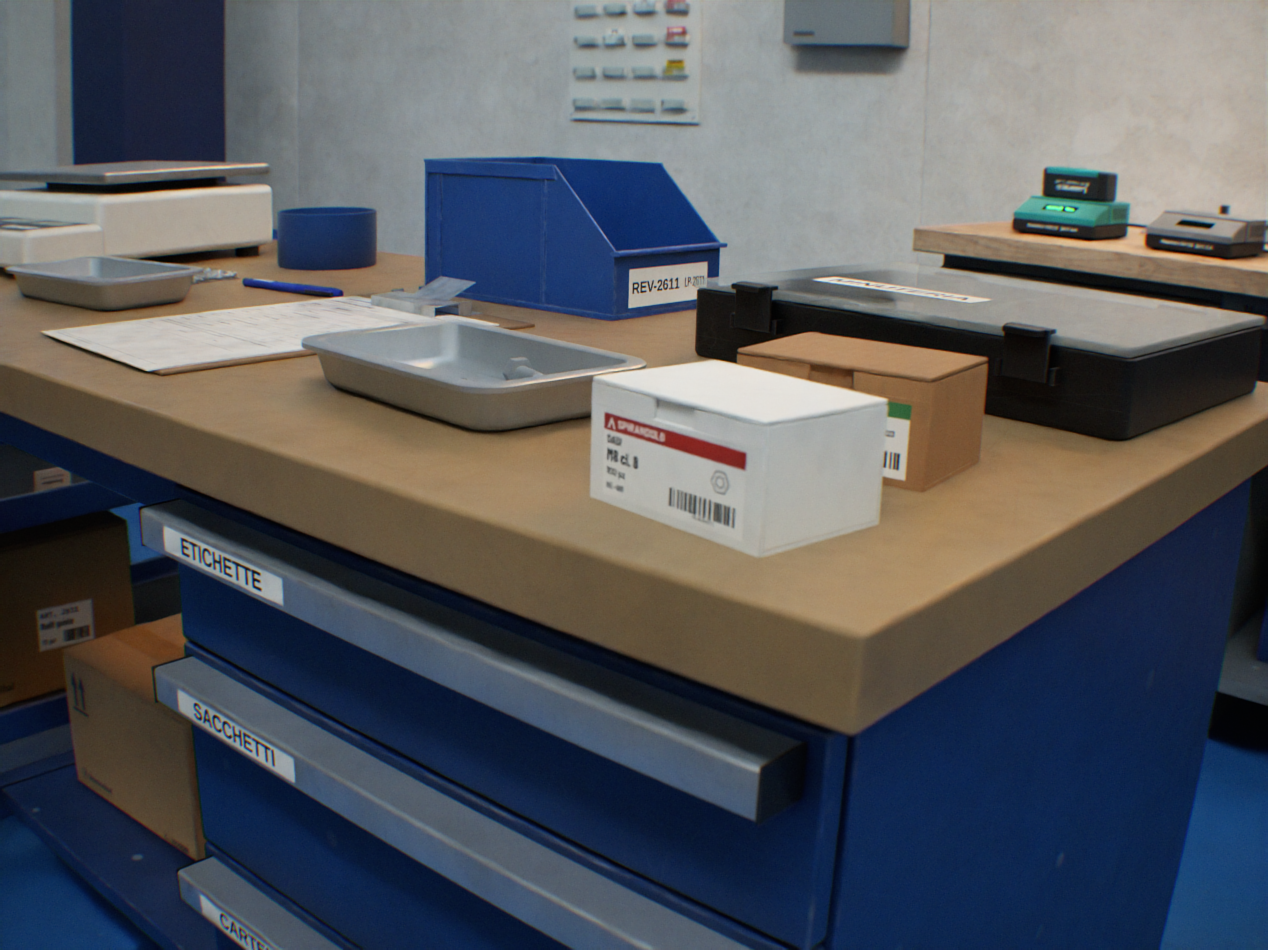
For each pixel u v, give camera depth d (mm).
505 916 681
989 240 2100
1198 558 855
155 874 1547
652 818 592
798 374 647
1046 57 2702
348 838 771
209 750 872
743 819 555
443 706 682
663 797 585
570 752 622
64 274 1261
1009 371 759
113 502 1971
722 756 517
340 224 1406
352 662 731
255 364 896
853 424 545
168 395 797
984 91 2820
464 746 676
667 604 508
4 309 1150
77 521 2084
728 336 924
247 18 4638
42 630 2020
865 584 497
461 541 584
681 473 553
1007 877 699
